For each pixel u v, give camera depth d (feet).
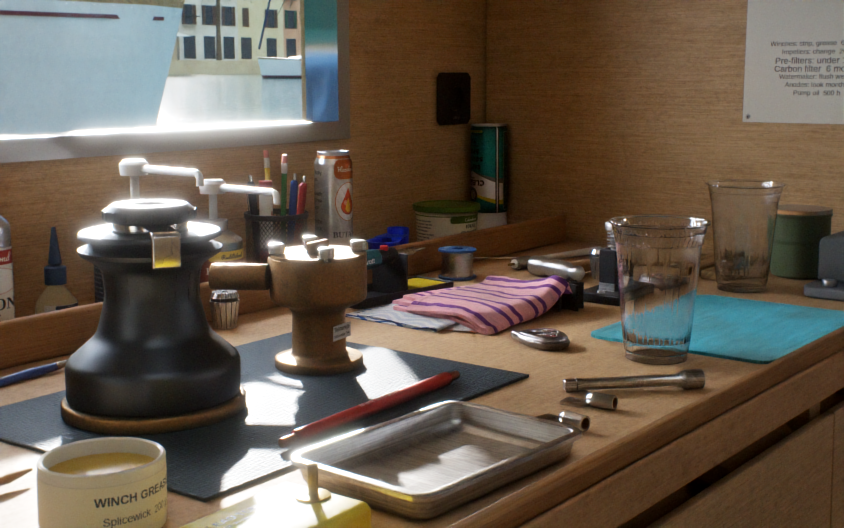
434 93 6.386
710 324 4.368
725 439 3.298
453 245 5.638
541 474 2.809
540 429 2.976
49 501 2.399
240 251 4.739
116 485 2.383
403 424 2.994
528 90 6.577
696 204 6.058
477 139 6.568
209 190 4.688
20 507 2.627
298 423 3.175
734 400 3.335
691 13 5.964
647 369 3.769
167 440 3.041
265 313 4.617
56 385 3.604
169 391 3.097
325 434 3.080
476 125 6.567
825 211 5.282
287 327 4.371
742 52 5.830
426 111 6.344
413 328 4.336
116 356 3.129
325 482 2.659
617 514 2.823
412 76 6.225
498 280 4.790
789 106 5.716
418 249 5.043
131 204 3.219
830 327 4.325
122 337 3.156
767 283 5.240
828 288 4.873
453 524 2.354
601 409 3.334
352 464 2.835
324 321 3.694
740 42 5.831
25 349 3.841
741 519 3.539
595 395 3.336
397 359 3.854
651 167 6.184
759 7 5.751
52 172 4.551
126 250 3.107
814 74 5.630
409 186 6.282
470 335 4.236
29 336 3.849
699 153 6.018
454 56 6.501
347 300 3.648
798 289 5.102
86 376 3.120
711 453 3.230
